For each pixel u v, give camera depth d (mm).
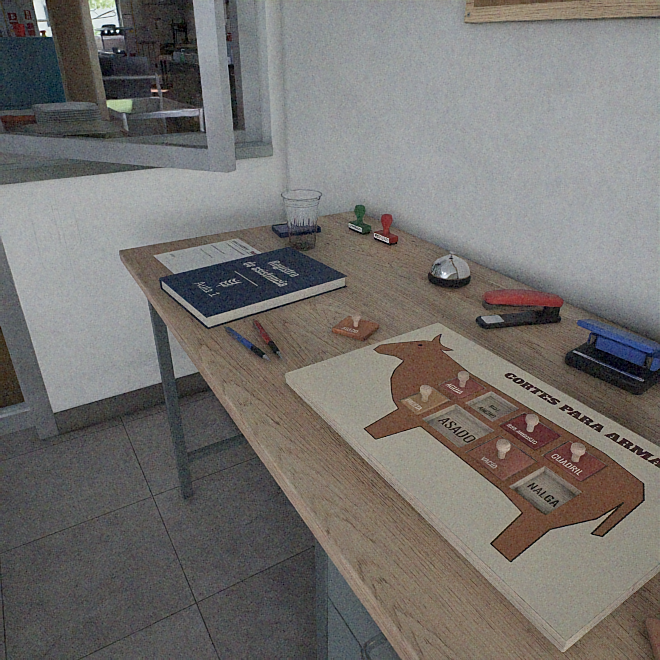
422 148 1258
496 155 1076
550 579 472
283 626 1248
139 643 1213
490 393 727
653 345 726
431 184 1261
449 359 797
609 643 439
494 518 533
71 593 1322
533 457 610
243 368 806
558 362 821
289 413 709
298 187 1839
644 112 815
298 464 624
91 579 1356
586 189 926
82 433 1859
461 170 1168
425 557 512
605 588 465
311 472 613
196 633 1233
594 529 521
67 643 1213
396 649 454
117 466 1716
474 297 1028
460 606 468
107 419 1918
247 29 1710
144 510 1555
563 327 921
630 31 804
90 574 1369
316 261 1129
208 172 1751
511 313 950
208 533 1483
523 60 972
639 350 778
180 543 1453
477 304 1001
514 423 663
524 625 453
